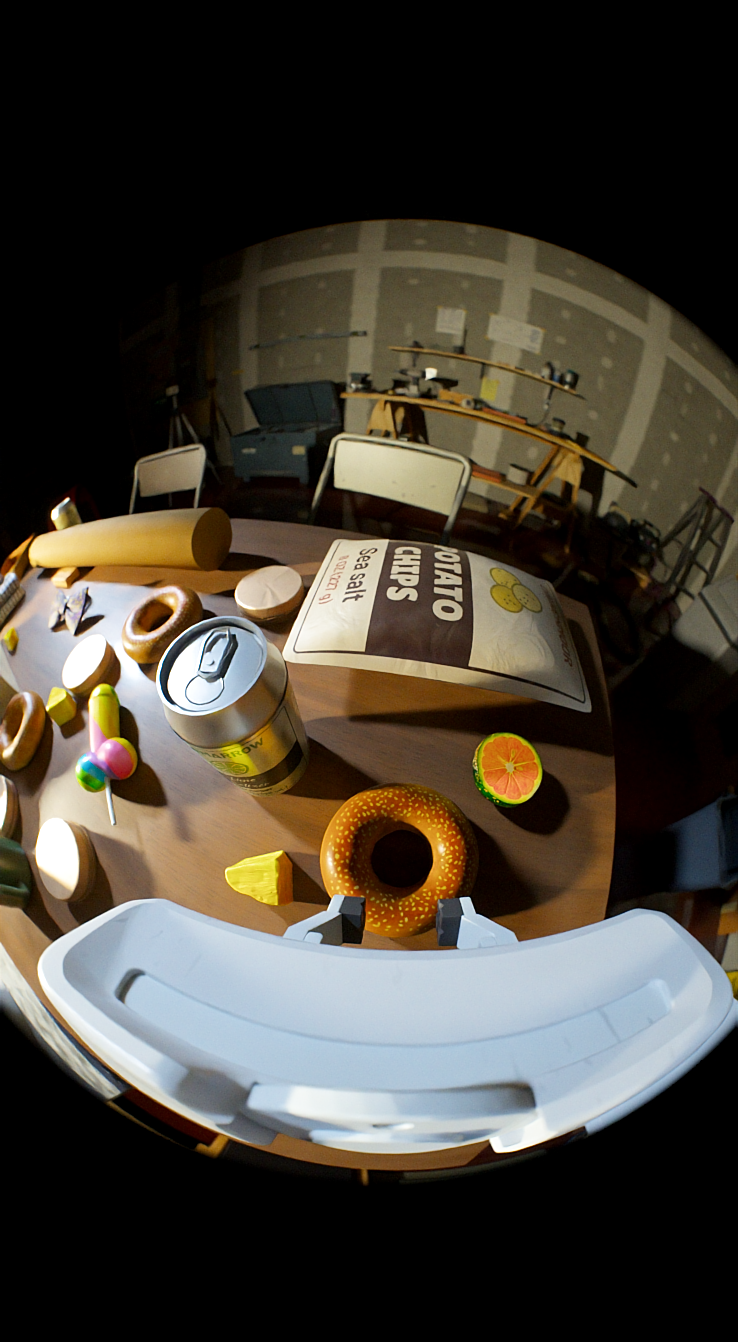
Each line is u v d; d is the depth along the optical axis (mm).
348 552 289
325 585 265
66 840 139
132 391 1616
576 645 318
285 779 184
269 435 1880
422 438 2090
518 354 1112
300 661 229
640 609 1715
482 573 248
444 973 59
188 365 1411
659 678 1215
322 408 1921
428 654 222
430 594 231
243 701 116
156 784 201
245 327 1164
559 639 240
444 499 725
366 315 1092
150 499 2288
